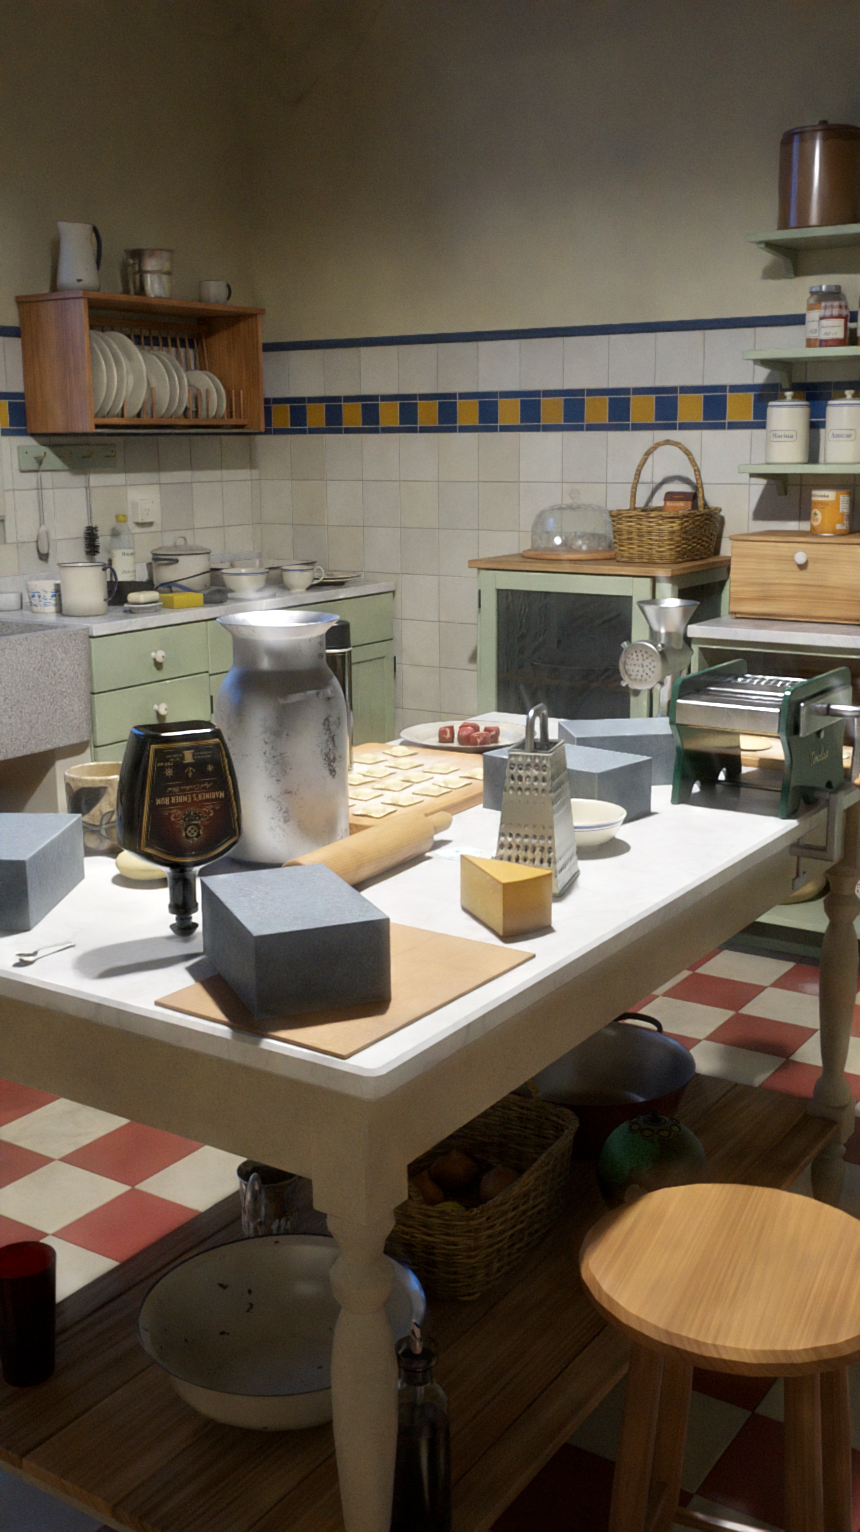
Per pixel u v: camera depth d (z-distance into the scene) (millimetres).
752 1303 1395
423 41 4546
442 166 4590
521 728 2627
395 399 4833
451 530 4808
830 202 3751
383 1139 1349
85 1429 1771
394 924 1623
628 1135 2152
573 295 4430
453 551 4819
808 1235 1512
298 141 4862
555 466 4560
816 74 3931
